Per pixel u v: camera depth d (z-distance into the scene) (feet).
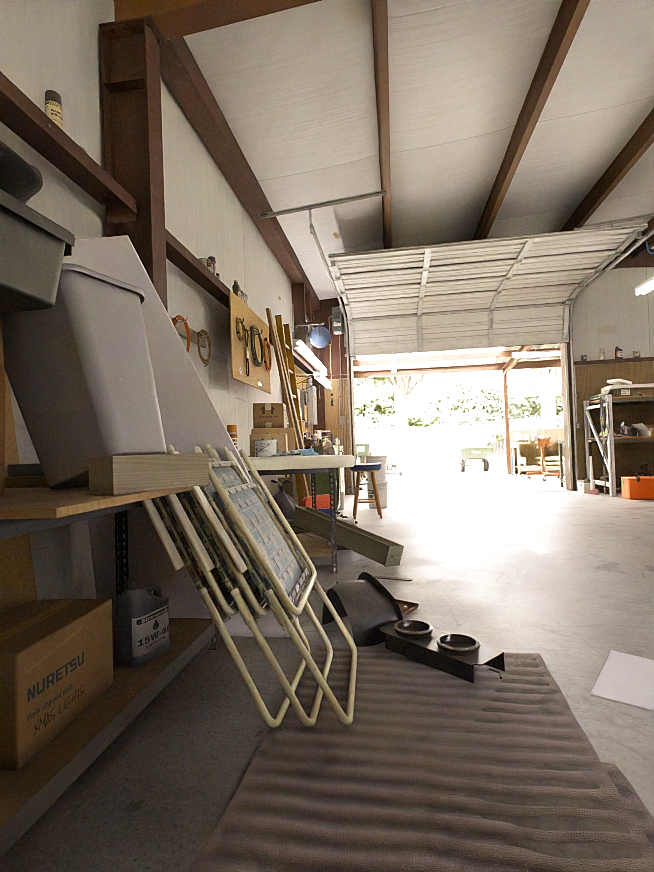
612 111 14.578
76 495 3.597
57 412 4.031
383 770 4.029
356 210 18.555
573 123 14.894
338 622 6.399
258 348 15.183
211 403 6.690
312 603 8.498
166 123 10.969
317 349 28.808
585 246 19.418
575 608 7.832
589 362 26.217
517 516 17.759
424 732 4.530
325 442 22.878
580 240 18.975
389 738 4.470
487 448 45.902
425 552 12.258
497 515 18.161
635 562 10.634
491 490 27.921
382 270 21.305
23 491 4.251
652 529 14.422
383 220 19.856
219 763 4.232
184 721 4.909
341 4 10.086
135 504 4.756
